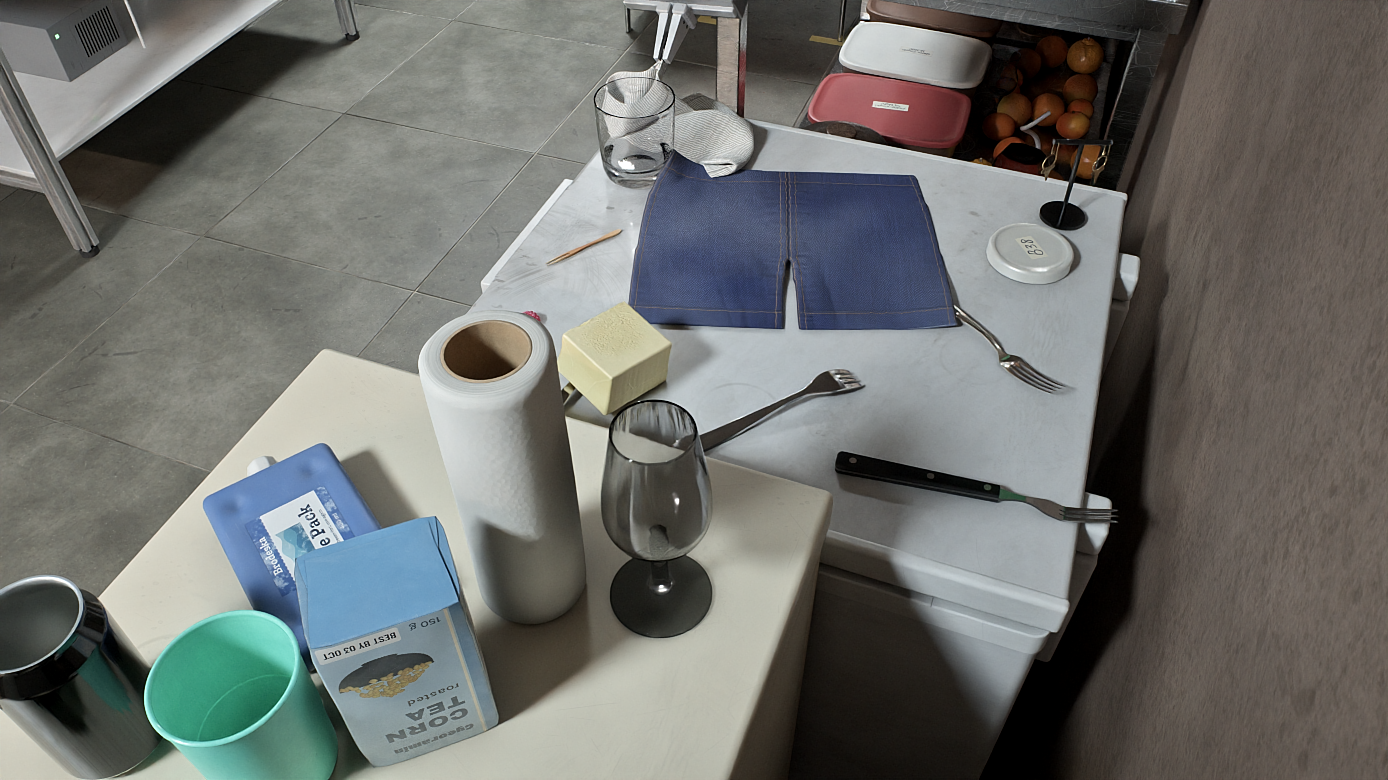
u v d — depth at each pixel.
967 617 0.778
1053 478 0.818
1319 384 0.530
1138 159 1.727
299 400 0.775
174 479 1.936
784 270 0.994
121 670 0.535
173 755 0.579
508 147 2.730
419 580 0.505
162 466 1.959
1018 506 0.799
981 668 0.820
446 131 2.788
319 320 2.251
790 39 3.141
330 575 0.508
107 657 0.522
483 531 0.568
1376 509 0.419
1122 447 1.110
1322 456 0.498
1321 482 0.491
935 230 1.047
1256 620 0.531
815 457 0.836
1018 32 2.743
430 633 0.503
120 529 1.854
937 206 1.076
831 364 0.912
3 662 0.537
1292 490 0.529
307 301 2.296
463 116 2.841
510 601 0.616
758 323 0.945
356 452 0.738
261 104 2.900
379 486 0.716
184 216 2.527
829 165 1.131
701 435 0.850
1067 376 0.899
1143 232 1.412
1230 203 0.877
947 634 0.805
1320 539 0.472
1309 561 0.479
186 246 2.442
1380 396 0.446
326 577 0.507
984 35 2.410
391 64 3.054
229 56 3.103
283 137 2.776
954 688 0.853
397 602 0.497
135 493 1.913
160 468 1.956
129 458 1.974
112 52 2.635
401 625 0.491
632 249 1.029
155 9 2.818
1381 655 0.380
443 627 0.505
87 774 0.555
